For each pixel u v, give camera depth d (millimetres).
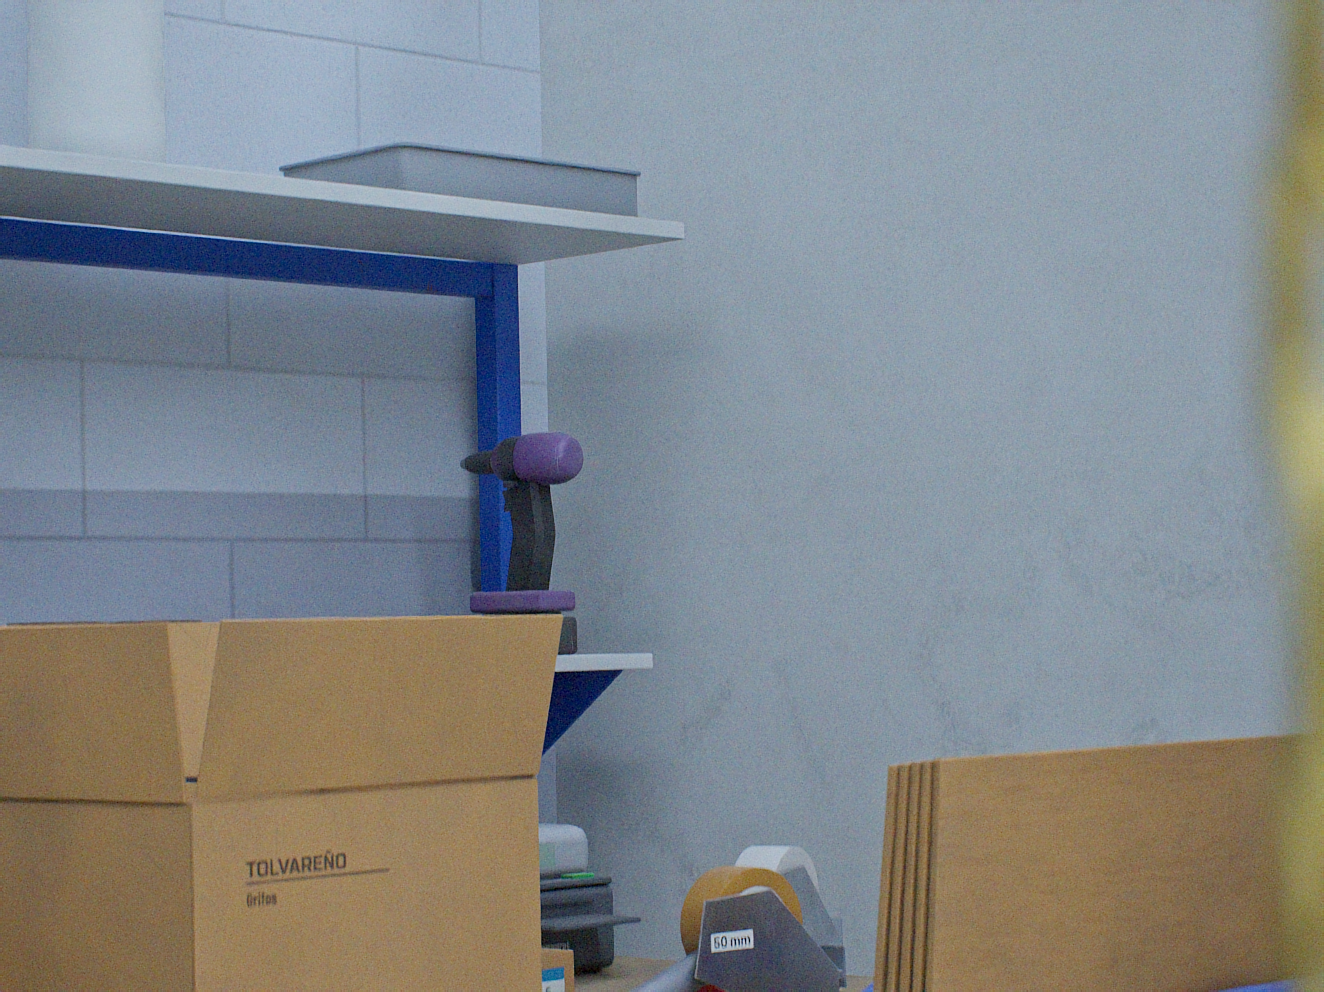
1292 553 272
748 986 2863
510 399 3708
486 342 3710
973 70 3348
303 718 2524
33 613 3283
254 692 2479
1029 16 3293
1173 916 2549
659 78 3701
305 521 3553
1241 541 3086
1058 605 3252
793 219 3538
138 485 3389
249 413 3503
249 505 3496
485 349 3711
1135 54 3191
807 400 3517
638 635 3711
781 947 2889
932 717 3375
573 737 3791
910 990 2341
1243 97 3093
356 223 3324
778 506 3547
